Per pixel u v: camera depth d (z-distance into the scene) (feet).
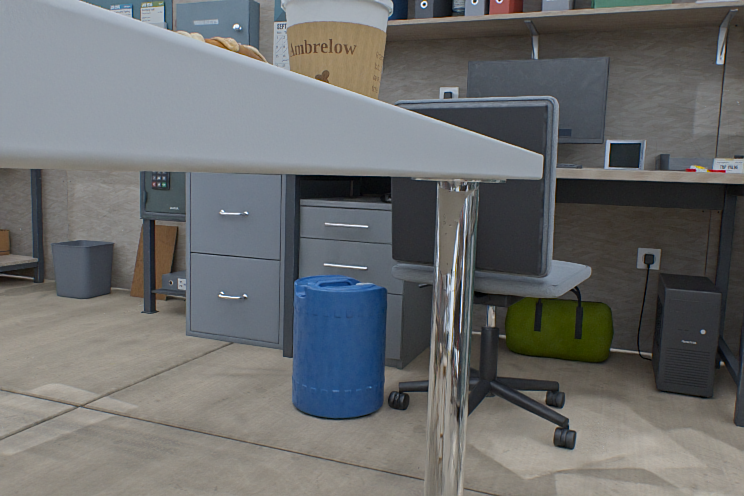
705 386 6.810
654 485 4.857
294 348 6.115
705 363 6.787
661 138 8.178
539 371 7.634
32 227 12.042
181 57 0.366
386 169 0.700
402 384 6.217
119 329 8.933
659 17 7.520
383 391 6.261
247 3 9.806
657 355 7.203
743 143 7.850
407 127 0.754
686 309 6.803
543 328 7.992
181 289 9.950
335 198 8.319
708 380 6.794
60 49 0.288
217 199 8.326
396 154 0.724
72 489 4.510
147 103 0.342
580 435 5.762
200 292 8.567
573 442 5.408
